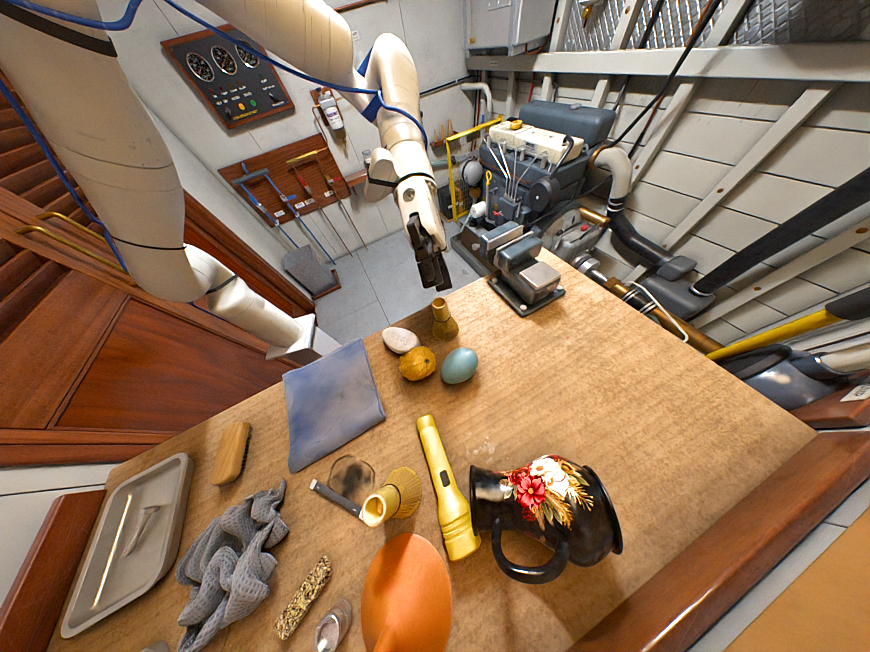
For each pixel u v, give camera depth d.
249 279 1.326
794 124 0.640
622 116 1.004
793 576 0.181
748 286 0.852
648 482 0.269
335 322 1.718
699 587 0.194
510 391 0.359
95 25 0.178
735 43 0.682
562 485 0.215
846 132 0.604
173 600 0.283
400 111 0.283
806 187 0.691
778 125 0.662
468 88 1.605
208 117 1.223
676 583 0.208
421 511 0.291
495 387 0.367
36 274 0.516
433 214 0.288
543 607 0.229
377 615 0.210
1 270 0.472
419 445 0.337
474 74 1.639
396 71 0.282
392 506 0.232
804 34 0.590
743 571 0.191
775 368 0.351
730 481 0.258
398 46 0.279
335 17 0.245
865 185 0.544
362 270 2.038
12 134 0.609
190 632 0.251
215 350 0.867
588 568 0.239
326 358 0.452
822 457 0.236
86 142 0.220
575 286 0.456
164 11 0.963
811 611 0.149
